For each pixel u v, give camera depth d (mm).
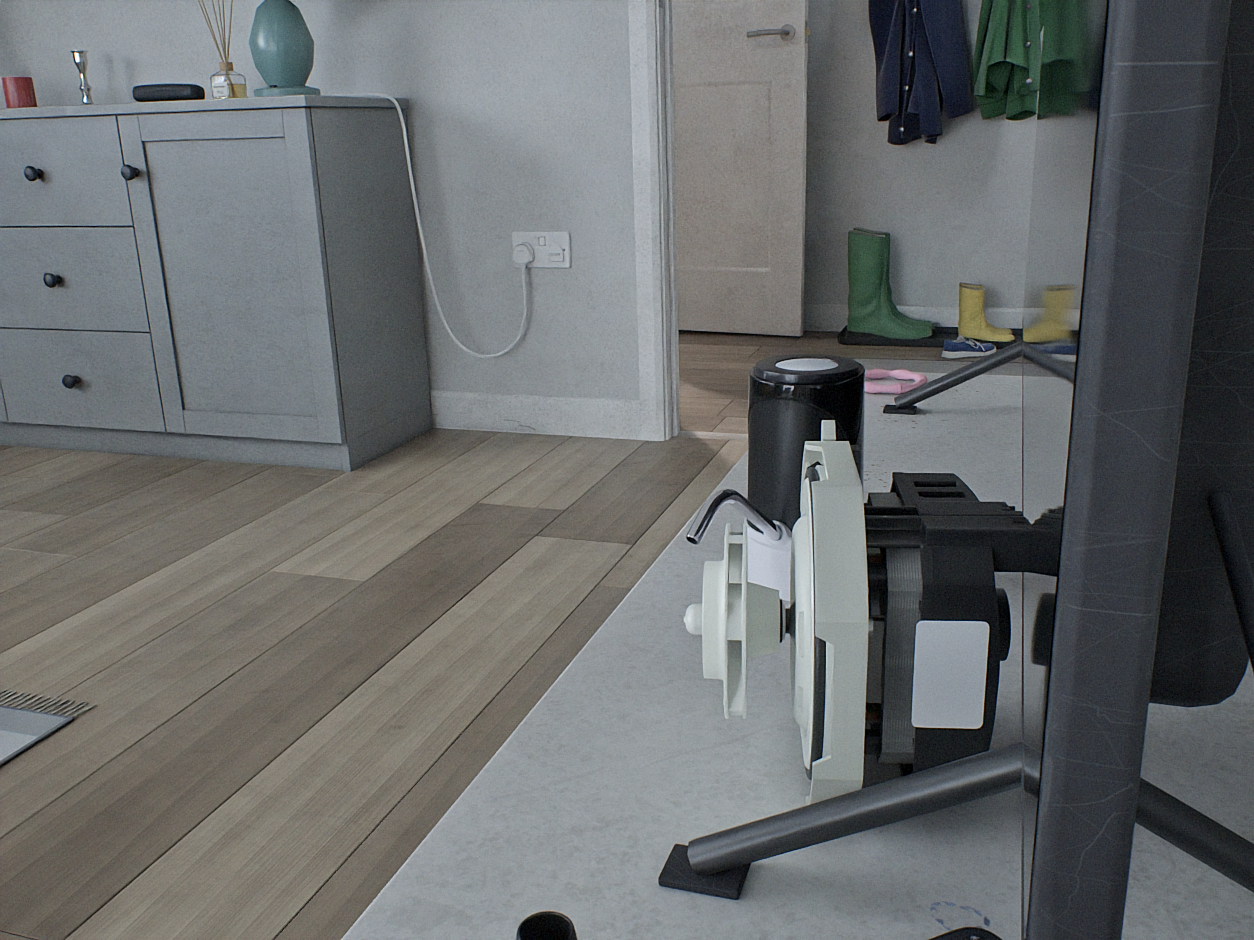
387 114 2550
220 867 1152
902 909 391
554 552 1988
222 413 2541
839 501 405
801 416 615
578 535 2068
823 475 437
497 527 2123
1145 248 193
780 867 415
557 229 2621
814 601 400
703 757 489
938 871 410
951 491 451
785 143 3722
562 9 2470
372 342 2552
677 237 3996
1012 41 3427
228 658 1618
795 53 3627
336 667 1580
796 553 435
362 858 1159
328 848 1177
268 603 1806
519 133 2582
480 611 1751
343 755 1354
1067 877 232
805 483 456
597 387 2705
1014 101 3547
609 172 2542
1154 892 396
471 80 2582
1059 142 388
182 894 1112
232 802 1264
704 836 410
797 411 614
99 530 2174
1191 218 190
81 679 1568
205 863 1159
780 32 3570
